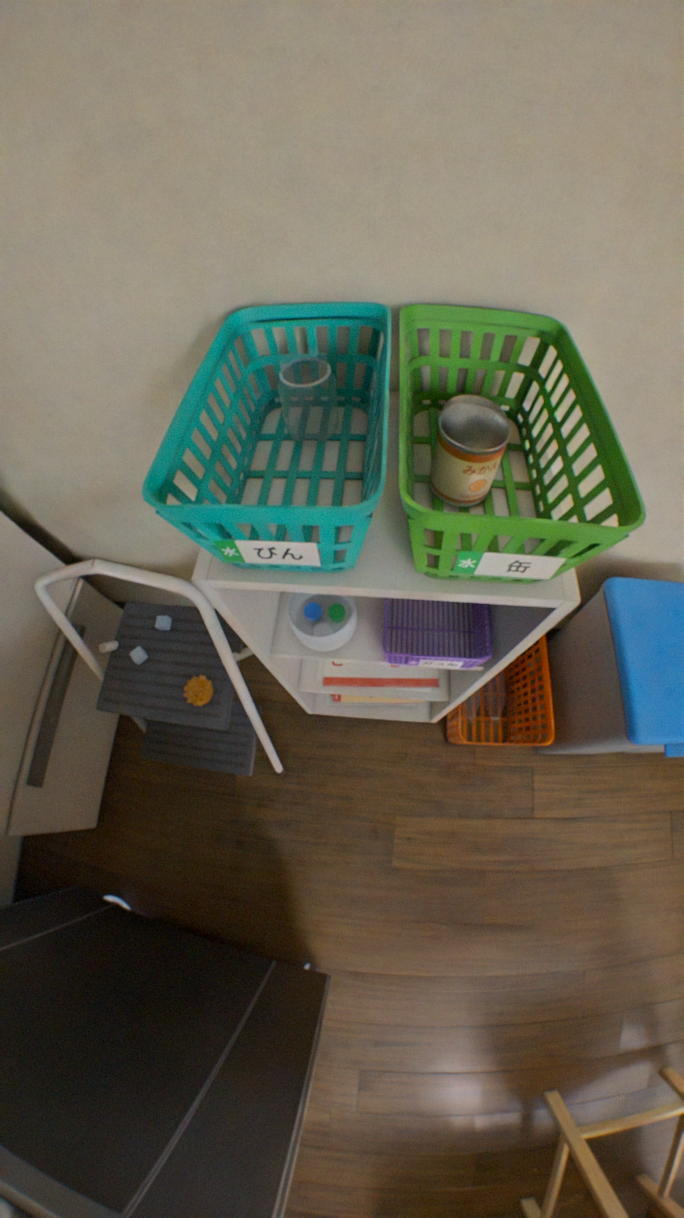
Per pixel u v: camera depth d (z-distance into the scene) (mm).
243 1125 294
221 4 134
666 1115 473
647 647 672
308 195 294
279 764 1074
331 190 288
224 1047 444
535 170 246
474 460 344
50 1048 316
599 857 958
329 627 653
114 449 640
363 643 658
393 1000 839
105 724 1092
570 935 873
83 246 326
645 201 241
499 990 828
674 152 191
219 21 147
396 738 1153
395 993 848
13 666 751
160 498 294
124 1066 339
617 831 983
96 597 1042
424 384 492
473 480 369
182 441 321
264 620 613
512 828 1020
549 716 905
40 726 829
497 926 908
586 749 822
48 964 498
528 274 340
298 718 1194
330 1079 741
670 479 569
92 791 1016
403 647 651
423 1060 755
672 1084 562
